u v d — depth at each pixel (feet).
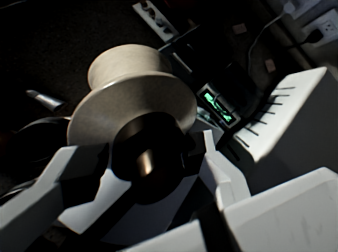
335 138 1.057
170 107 0.325
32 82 0.946
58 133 0.727
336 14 1.090
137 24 1.247
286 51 1.692
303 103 1.000
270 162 0.823
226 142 1.268
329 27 1.189
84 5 1.126
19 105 0.906
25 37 0.970
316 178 0.271
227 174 0.248
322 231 0.202
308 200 0.231
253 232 0.177
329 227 0.209
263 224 0.187
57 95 0.980
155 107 0.303
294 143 0.910
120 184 0.522
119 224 0.500
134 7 1.201
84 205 0.487
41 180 0.176
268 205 0.207
